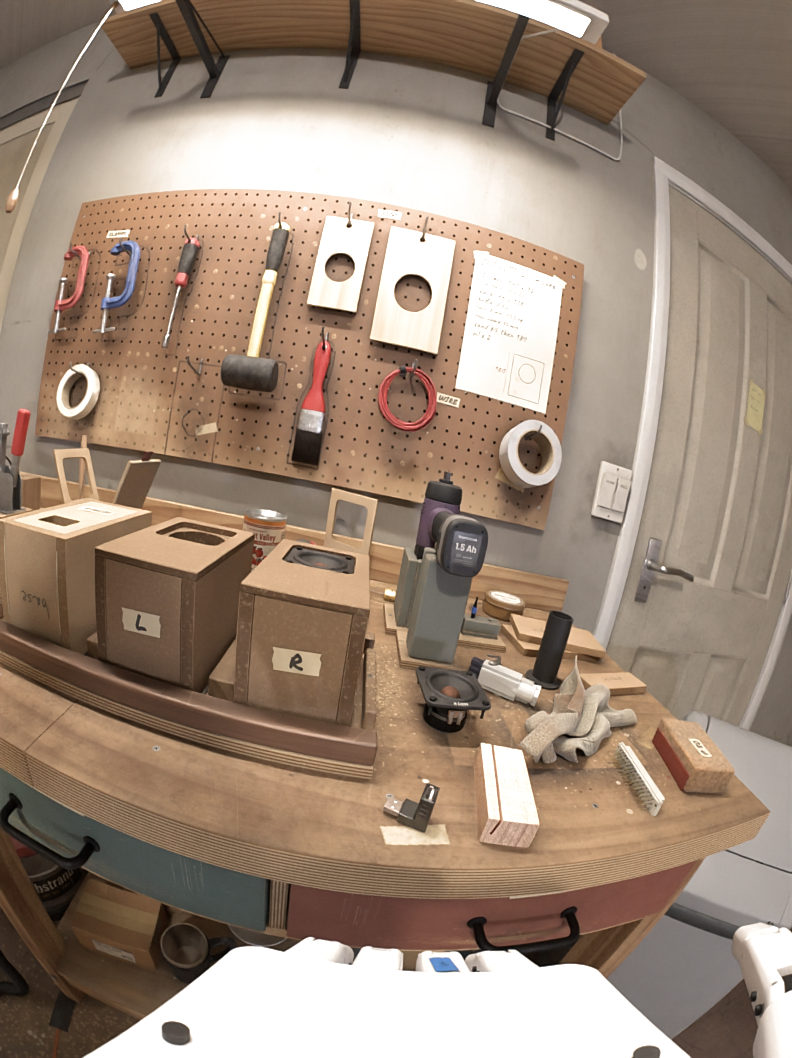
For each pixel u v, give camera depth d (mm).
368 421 761
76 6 356
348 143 666
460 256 703
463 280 713
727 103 511
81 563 302
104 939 427
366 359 739
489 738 371
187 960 498
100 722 262
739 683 959
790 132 428
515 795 263
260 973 51
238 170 668
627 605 880
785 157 533
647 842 237
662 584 874
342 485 782
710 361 776
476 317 727
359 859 217
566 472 815
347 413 757
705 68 443
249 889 254
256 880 251
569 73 515
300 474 775
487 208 705
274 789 260
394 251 688
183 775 246
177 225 665
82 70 529
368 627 584
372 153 673
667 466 820
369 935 269
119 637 292
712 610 897
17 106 518
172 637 292
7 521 272
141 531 347
